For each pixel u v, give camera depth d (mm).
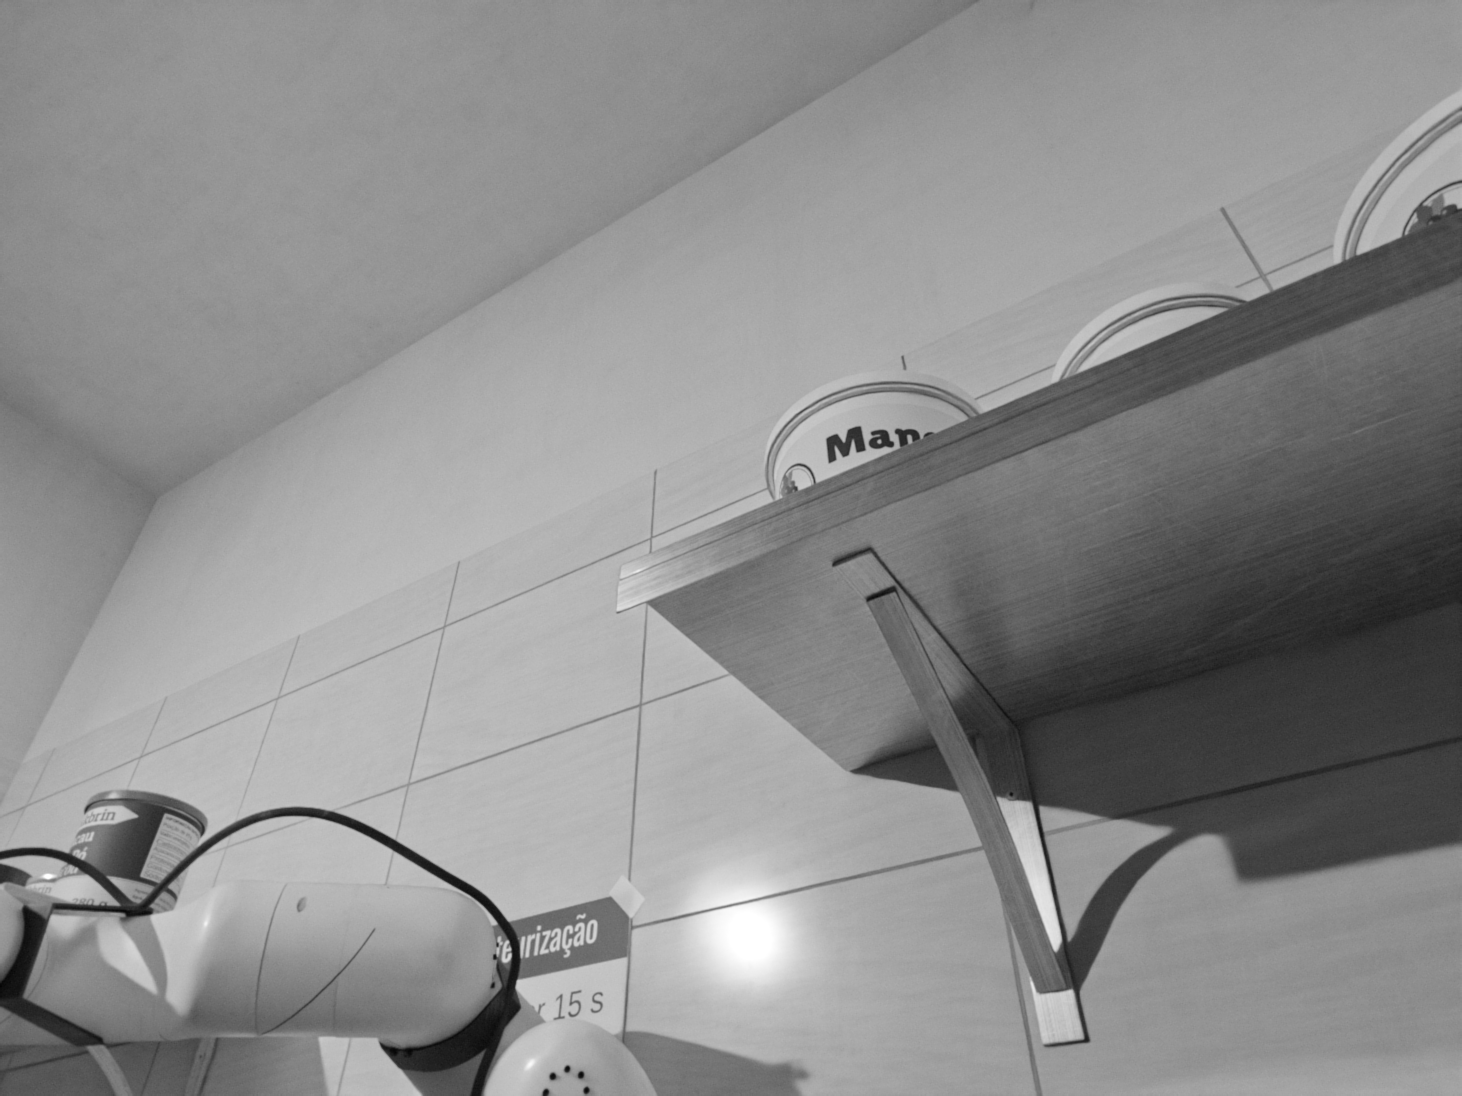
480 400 1408
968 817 646
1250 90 886
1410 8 834
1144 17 1038
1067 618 565
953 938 607
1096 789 610
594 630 971
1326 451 460
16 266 1553
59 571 1757
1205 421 444
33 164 1420
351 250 1535
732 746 791
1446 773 514
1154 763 599
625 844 795
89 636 1751
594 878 793
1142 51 1007
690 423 1081
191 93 1341
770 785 749
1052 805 620
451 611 1136
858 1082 590
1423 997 469
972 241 986
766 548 483
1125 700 632
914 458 462
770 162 1325
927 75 1222
